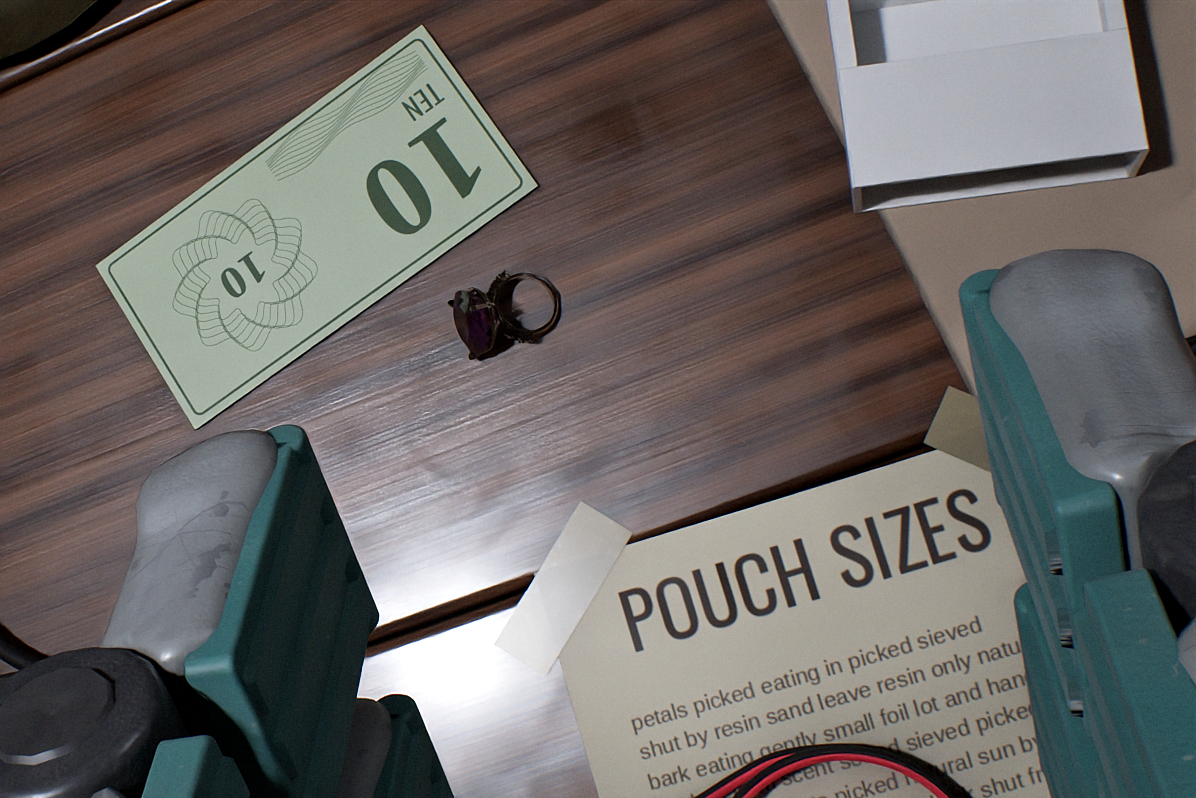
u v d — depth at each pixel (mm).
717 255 539
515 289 558
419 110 575
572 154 559
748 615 520
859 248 526
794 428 524
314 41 592
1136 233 500
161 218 598
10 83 630
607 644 532
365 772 144
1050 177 508
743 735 515
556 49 565
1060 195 508
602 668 531
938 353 514
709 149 545
